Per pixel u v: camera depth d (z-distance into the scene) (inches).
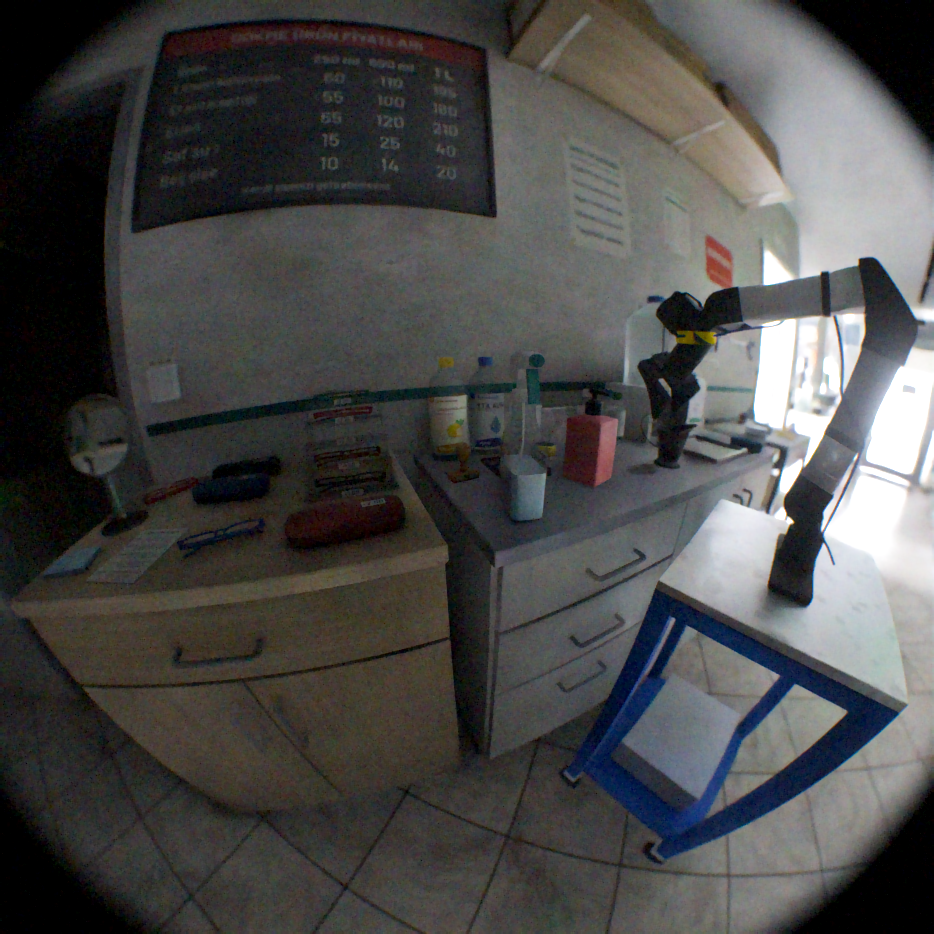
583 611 20.92
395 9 14.13
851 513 66.60
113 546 12.43
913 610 25.11
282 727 15.20
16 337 32.37
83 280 60.82
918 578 30.74
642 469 25.38
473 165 24.72
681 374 18.99
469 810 22.71
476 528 17.42
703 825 10.96
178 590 10.21
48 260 41.50
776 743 20.61
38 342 40.42
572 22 13.64
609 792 18.77
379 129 20.37
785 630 9.12
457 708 35.63
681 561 15.46
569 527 16.93
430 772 23.74
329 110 17.95
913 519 51.66
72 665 8.52
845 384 164.94
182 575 11.12
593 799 22.25
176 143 13.71
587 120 26.36
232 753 14.44
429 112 21.03
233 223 19.43
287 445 27.90
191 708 12.33
